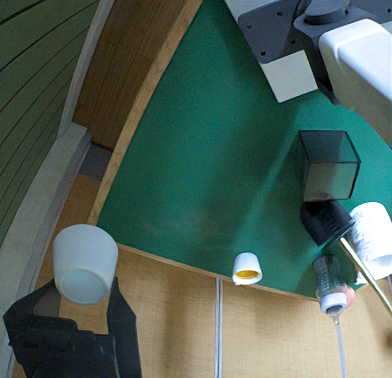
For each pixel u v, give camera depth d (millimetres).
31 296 223
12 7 333
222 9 345
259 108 446
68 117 1170
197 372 906
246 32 342
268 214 605
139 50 1063
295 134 475
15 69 468
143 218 625
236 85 422
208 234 653
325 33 206
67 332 184
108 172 543
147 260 1103
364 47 182
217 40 376
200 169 532
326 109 439
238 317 1119
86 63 1035
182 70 409
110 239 285
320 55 236
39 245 904
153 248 696
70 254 246
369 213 556
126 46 1050
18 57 457
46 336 183
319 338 1217
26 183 922
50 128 990
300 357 1111
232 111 452
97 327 860
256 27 337
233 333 1064
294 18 324
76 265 239
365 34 188
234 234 651
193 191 568
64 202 1079
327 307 622
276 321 1183
